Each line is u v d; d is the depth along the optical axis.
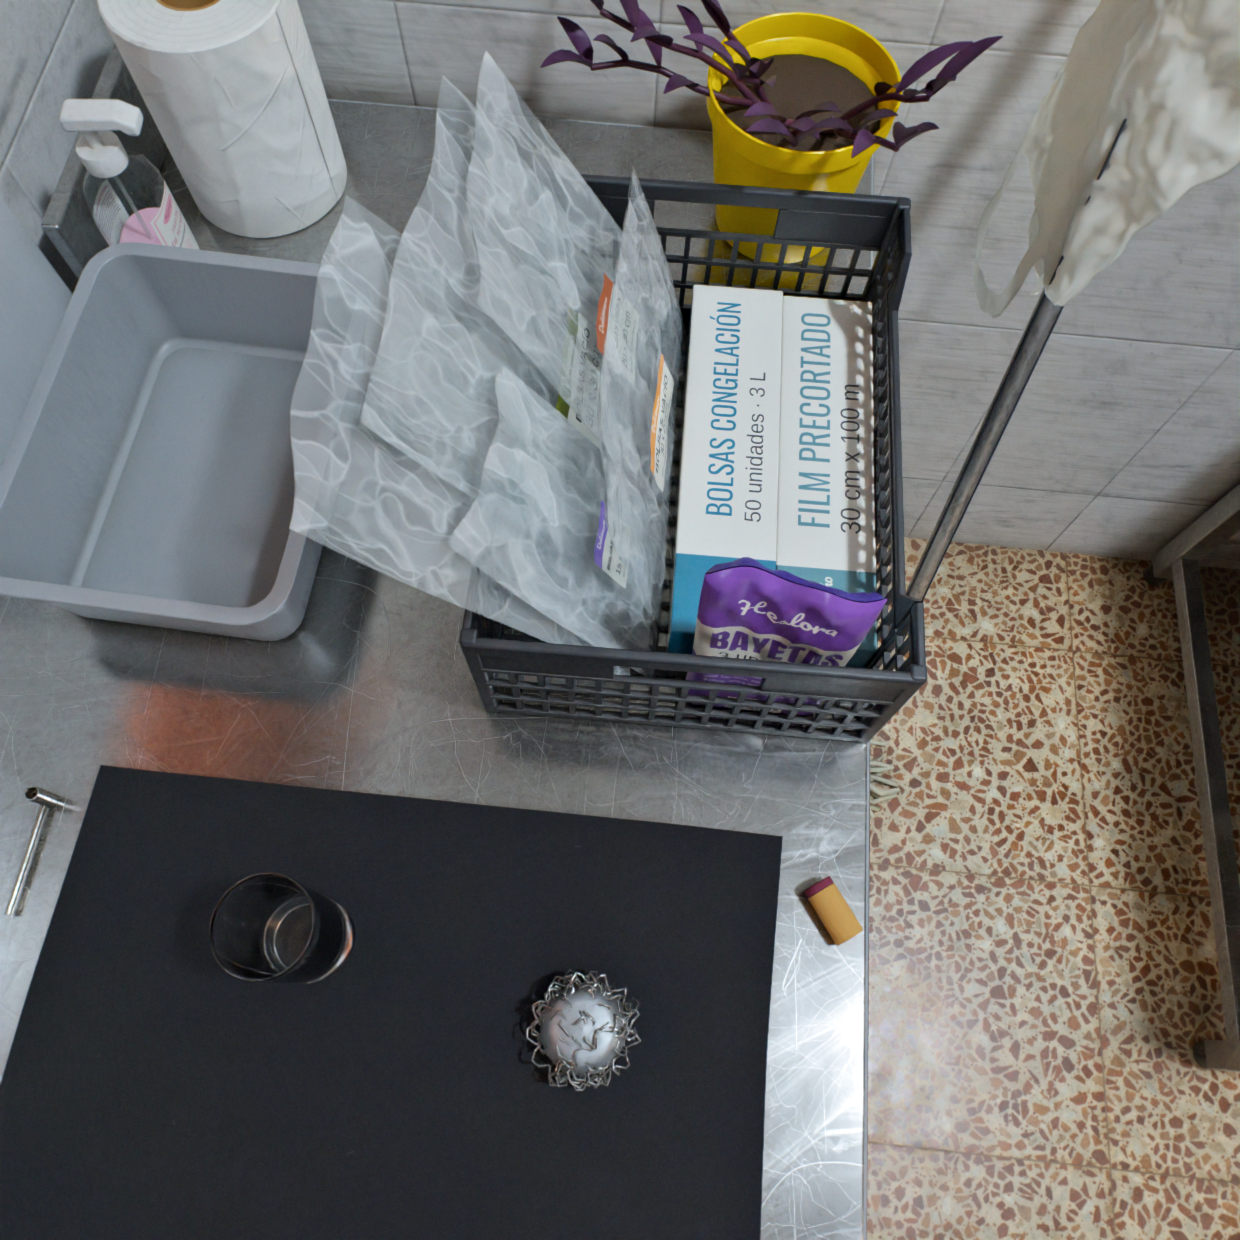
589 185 0.788
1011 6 0.879
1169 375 1.319
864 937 0.725
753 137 0.805
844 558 0.773
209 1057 0.686
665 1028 0.697
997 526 1.737
